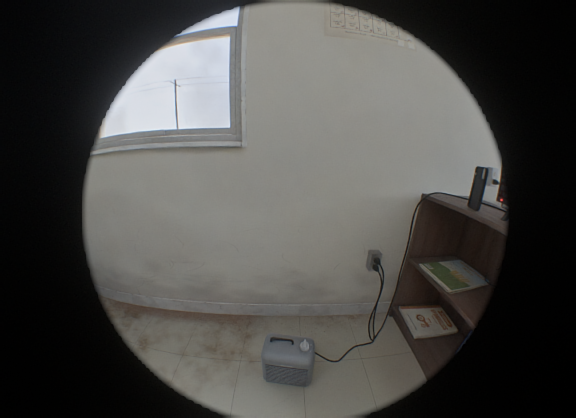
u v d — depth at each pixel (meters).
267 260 0.998
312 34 0.667
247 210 0.903
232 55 0.712
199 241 0.950
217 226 0.926
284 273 1.028
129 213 0.888
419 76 0.723
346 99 0.756
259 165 0.836
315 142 0.811
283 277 1.036
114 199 0.860
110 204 0.867
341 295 1.092
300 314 1.123
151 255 0.971
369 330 0.968
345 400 0.669
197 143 0.771
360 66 0.713
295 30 0.660
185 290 1.052
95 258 0.974
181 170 0.830
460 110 0.768
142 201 0.870
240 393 0.688
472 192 0.650
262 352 0.693
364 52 0.693
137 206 0.877
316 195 0.889
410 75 0.722
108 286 1.046
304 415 0.611
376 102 0.762
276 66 0.707
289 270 1.022
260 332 1.003
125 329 0.882
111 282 1.034
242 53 0.680
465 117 0.778
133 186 0.843
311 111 0.770
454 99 0.752
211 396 0.653
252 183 0.861
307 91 0.743
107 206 0.870
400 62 0.704
